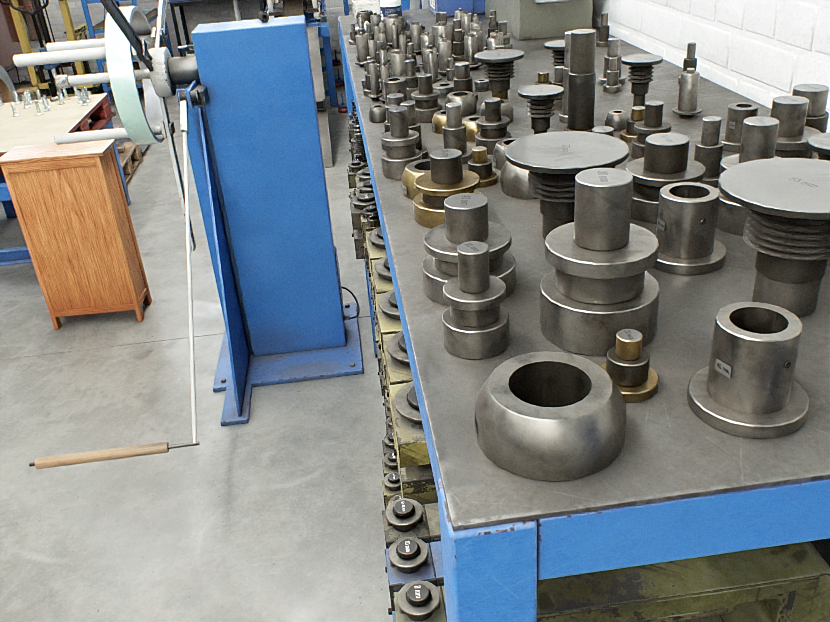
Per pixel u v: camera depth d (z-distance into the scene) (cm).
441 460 57.0
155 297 391.2
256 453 275.3
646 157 93.0
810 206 63.3
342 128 649.0
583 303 67.4
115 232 348.1
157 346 347.3
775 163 72.8
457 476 55.3
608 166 81.2
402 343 131.3
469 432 59.7
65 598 222.8
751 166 72.6
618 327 66.4
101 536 243.9
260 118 284.2
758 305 58.7
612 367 61.9
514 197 103.3
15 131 420.5
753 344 54.8
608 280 65.8
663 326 71.6
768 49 132.5
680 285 78.4
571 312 66.9
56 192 338.3
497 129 119.1
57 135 286.3
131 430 292.6
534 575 53.7
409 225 97.2
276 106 282.9
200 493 258.6
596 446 53.4
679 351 67.7
